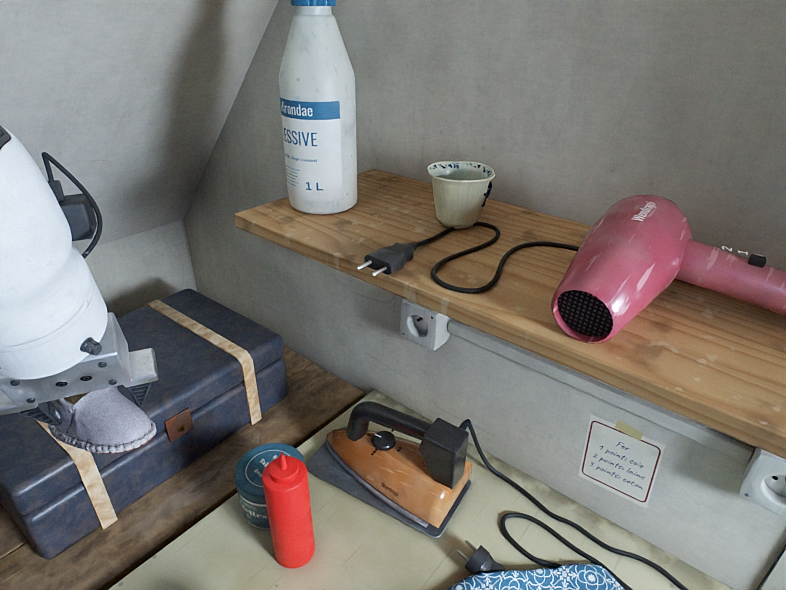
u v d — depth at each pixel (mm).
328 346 1081
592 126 581
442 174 613
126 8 652
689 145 527
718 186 524
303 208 631
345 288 972
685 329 430
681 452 662
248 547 729
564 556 725
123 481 772
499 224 621
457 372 867
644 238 413
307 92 560
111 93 765
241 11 779
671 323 438
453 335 841
